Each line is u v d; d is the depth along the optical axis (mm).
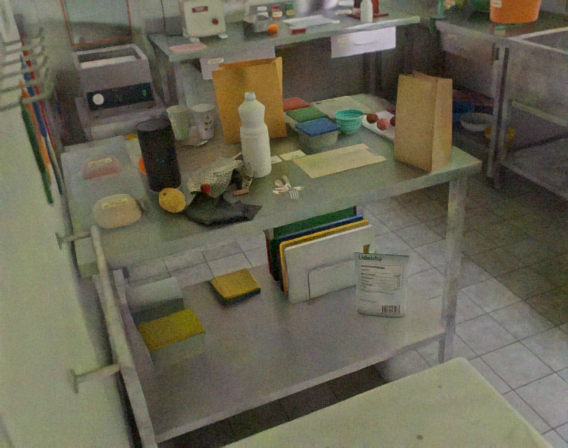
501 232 3103
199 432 2065
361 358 2029
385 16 3850
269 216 1567
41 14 3551
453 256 1966
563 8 3563
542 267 2804
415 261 2915
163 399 1919
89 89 3337
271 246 2364
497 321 2483
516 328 2438
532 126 3803
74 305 1264
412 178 1712
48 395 655
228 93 1961
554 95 2913
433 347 2369
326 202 1621
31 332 654
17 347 558
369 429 979
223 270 2950
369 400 1035
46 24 3585
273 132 2053
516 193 3474
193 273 2943
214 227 1531
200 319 2272
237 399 1899
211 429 2073
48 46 3643
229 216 1535
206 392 1935
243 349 2107
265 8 3951
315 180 1741
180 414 1859
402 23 3756
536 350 2318
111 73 3346
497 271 2799
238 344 2132
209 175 1652
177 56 3284
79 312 1341
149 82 3452
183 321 2100
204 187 1616
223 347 2123
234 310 2308
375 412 1010
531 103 3074
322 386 2220
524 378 2193
